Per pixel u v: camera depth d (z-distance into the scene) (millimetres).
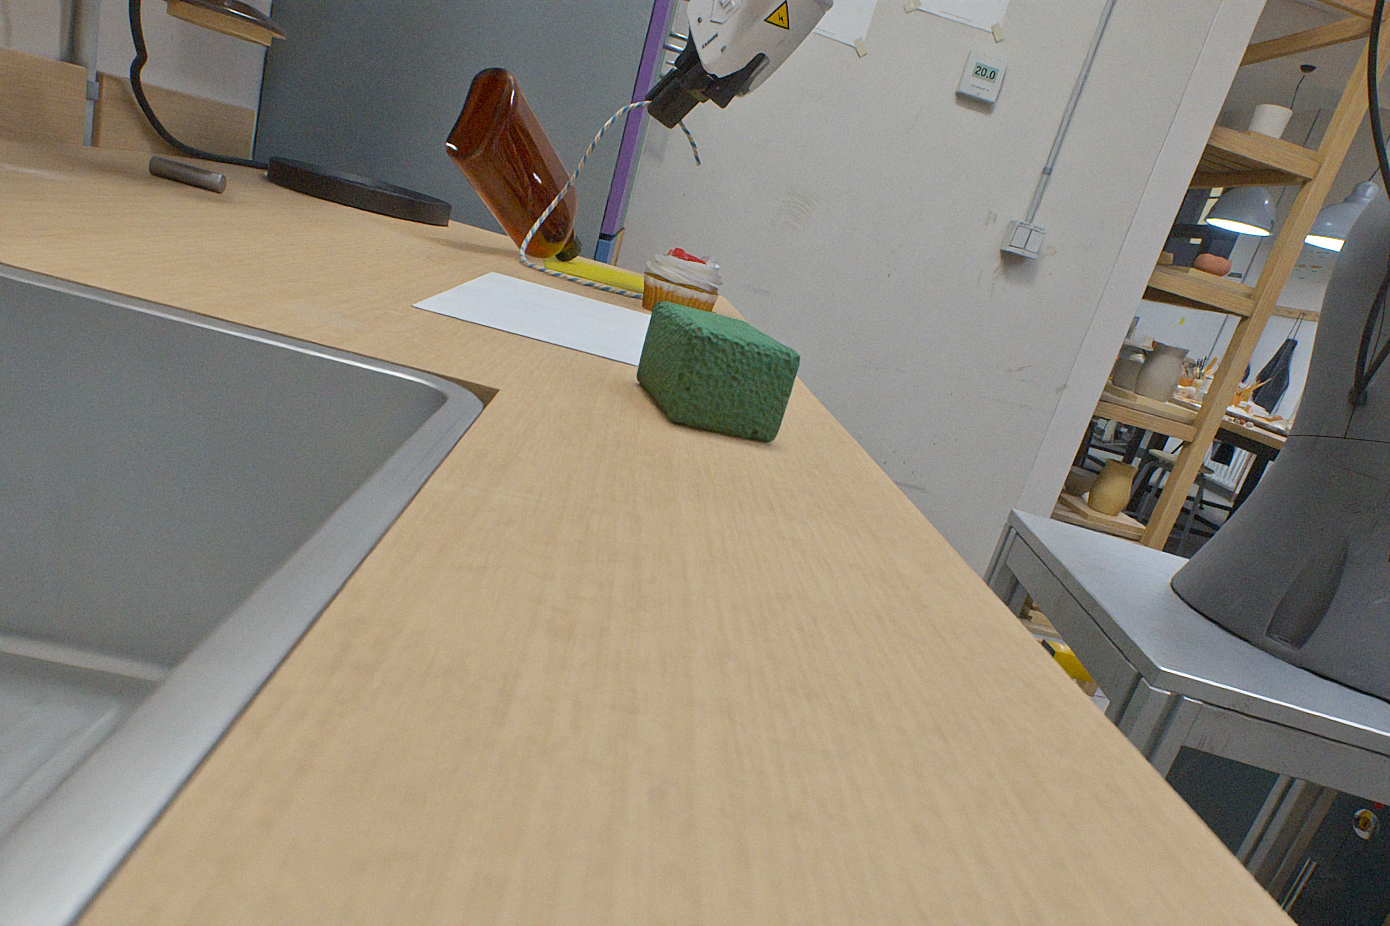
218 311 311
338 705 121
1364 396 697
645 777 124
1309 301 7169
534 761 121
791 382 345
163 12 800
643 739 133
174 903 85
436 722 123
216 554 316
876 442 2172
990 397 2155
